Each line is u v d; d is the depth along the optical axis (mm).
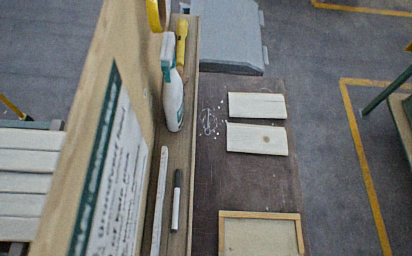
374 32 2808
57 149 1466
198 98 1135
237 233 887
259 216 905
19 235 1283
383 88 2457
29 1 2524
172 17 895
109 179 334
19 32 2340
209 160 1010
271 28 2681
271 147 1036
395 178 2044
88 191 269
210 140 1049
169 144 681
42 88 2103
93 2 2602
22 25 2380
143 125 533
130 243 460
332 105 2308
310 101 2305
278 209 950
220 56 1224
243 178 990
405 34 2843
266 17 2750
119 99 362
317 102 2307
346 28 2793
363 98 2378
